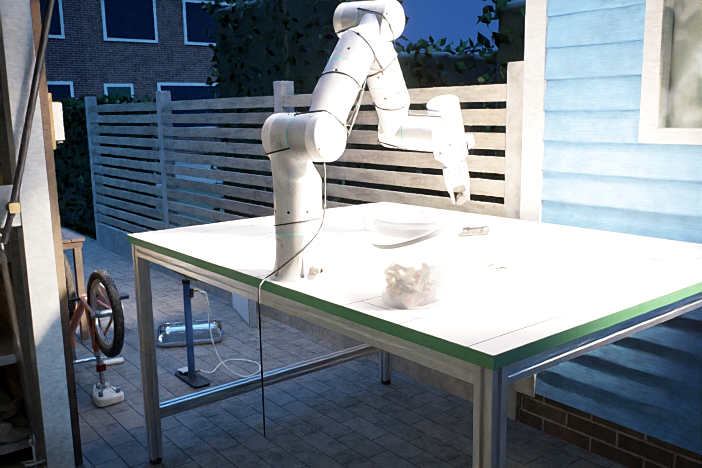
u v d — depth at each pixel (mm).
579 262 1936
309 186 1739
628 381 2519
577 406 2701
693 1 2242
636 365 2480
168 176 5559
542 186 2707
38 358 2429
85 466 2644
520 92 2730
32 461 2516
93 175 6932
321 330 4055
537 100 2663
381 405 3146
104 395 3197
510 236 2346
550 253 2062
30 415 2474
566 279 1747
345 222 2700
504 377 1264
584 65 2498
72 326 3514
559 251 2088
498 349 1249
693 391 2337
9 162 2453
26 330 2563
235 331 4247
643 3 2304
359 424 2959
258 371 3560
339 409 3111
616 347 2541
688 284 1678
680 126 2326
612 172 2459
